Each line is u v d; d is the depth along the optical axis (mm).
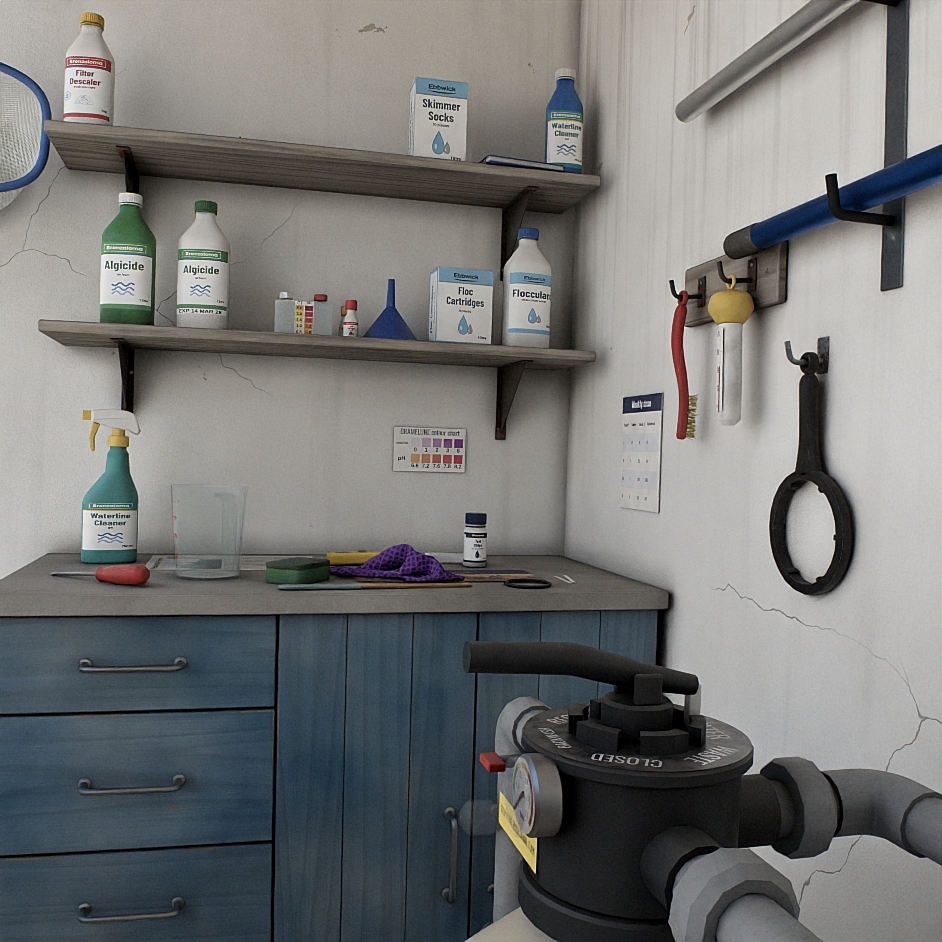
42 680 1256
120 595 1265
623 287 1691
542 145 1924
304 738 1346
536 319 1769
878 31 1010
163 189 1746
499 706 1416
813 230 1126
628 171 1678
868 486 1018
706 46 1397
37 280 1697
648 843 691
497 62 1894
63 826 1269
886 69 991
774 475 1200
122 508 1592
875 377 1010
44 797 1261
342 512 1850
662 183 1540
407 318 1868
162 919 1305
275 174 1708
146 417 1753
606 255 1773
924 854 759
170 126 1744
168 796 1302
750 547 1253
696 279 1385
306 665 1343
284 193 1800
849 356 1055
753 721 1234
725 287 1301
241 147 1566
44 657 1256
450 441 1894
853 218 965
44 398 1708
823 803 779
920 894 920
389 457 1869
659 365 1539
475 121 1887
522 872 775
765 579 1215
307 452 1829
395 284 1859
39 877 1263
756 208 1254
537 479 1946
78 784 1270
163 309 1754
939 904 894
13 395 1694
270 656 1330
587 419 1852
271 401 1808
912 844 768
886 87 991
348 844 1367
